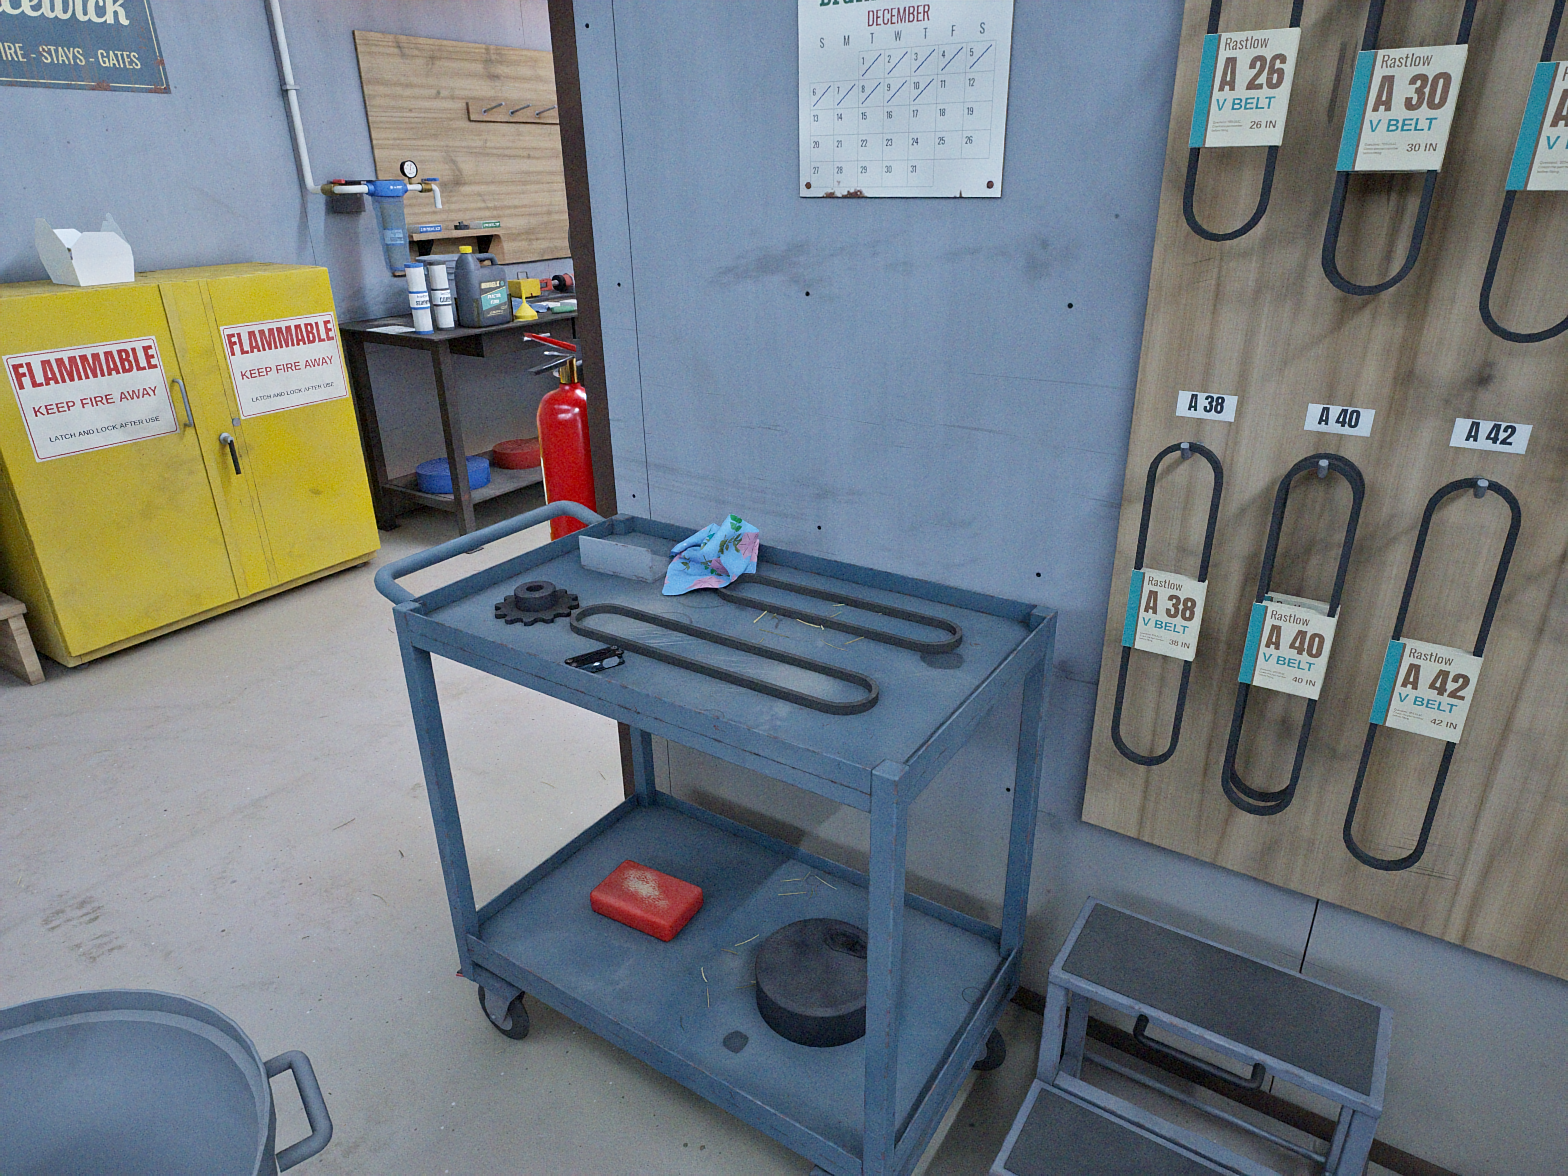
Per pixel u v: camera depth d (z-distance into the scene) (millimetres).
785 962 1479
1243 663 1245
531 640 1341
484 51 4229
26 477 2775
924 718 1136
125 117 3188
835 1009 1397
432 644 1356
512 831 2276
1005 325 1368
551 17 1610
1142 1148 1305
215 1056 1018
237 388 3215
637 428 1819
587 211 1707
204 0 3309
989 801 1664
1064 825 1597
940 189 1349
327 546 3605
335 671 3023
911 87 1323
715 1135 1552
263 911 2041
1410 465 1140
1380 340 1115
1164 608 1278
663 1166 1506
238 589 3353
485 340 3808
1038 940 1708
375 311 4072
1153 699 1416
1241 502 1257
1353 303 1117
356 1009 1798
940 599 1433
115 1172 1098
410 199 4080
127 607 3071
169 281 3016
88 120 3106
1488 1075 1352
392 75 3903
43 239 2891
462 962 1632
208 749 2622
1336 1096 1158
